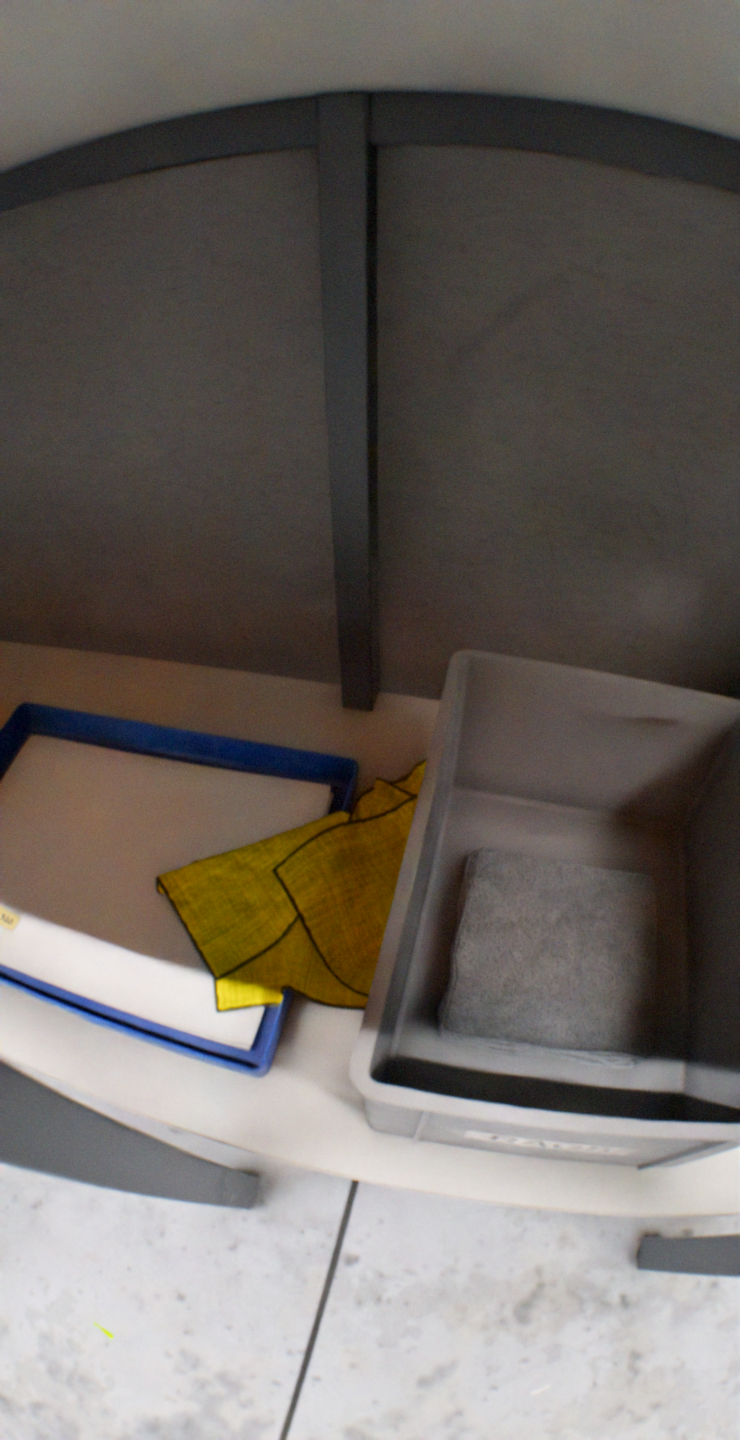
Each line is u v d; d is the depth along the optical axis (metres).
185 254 0.487
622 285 0.442
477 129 0.315
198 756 0.764
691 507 0.593
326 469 0.663
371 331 0.476
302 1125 0.502
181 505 0.733
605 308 0.464
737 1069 0.413
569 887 0.614
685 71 0.151
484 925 0.590
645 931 0.580
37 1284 0.491
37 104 0.183
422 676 0.867
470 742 0.673
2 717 0.820
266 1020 0.562
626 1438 0.375
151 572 0.825
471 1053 0.541
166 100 0.257
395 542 0.719
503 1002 0.540
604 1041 0.512
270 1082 0.527
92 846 0.671
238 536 0.755
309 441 0.640
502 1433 0.400
